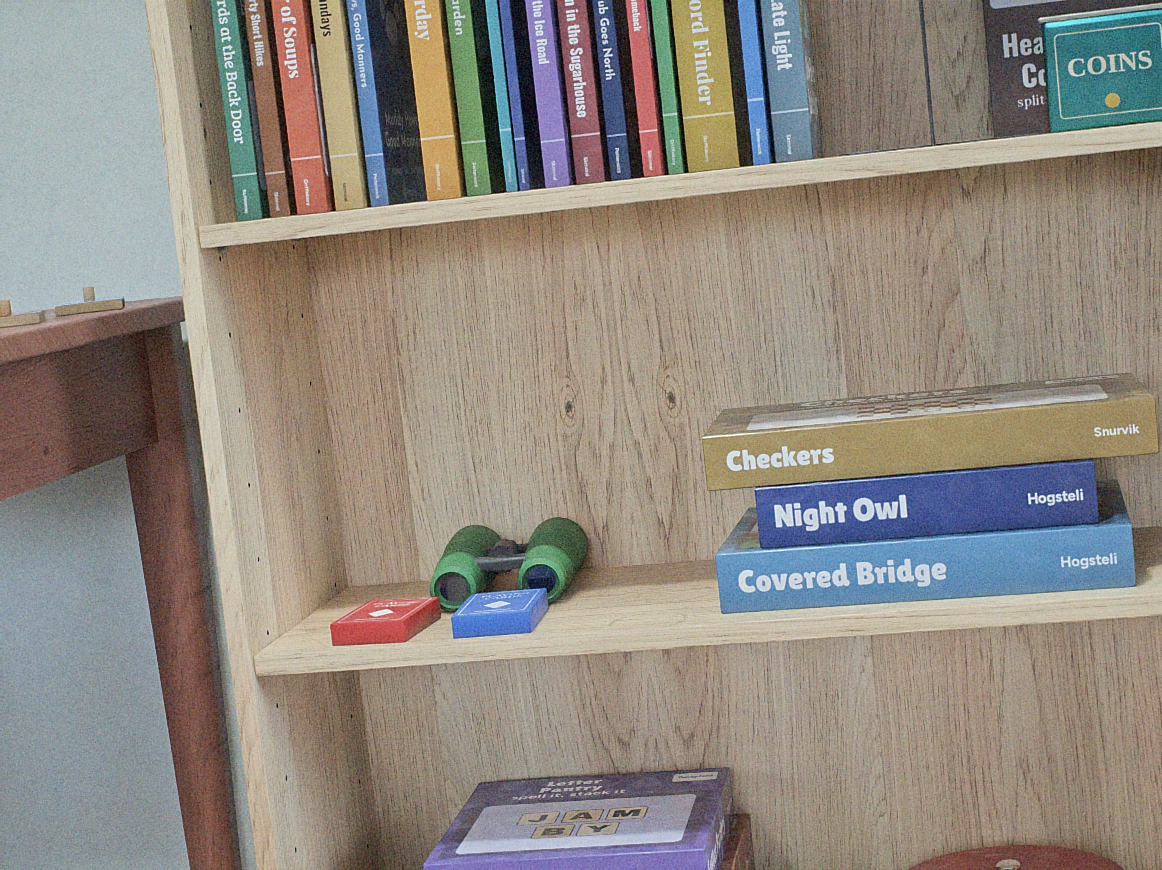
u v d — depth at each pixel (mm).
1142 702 1961
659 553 2021
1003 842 2001
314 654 1791
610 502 2023
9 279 2150
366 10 1760
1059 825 1989
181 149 1747
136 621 2174
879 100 1931
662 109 1715
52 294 2144
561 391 2017
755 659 2019
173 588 2052
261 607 1833
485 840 1869
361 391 2051
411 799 2097
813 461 1746
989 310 1938
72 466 1836
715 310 1982
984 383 1948
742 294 1975
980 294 1938
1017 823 1996
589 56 1720
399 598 1987
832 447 1742
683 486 2009
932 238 1939
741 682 2024
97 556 2172
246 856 2188
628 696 2045
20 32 2113
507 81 1740
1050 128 1695
